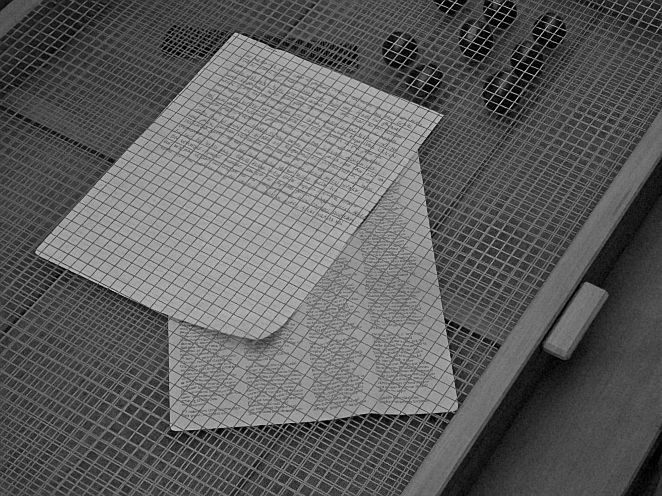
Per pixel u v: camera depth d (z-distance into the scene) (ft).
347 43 4.477
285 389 3.632
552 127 3.938
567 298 3.581
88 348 3.762
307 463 3.548
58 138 3.912
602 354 3.750
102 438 3.592
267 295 3.581
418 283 3.606
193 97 4.272
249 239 3.932
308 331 3.515
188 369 3.670
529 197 4.085
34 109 3.981
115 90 4.349
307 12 4.572
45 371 3.717
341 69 4.392
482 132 4.242
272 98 4.006
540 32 4.332
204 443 3.318
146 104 4.313
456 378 3.655
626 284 3.892
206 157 4.118
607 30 4.180
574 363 3.733
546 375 3.709
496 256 3.660
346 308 3.775
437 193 4.043
